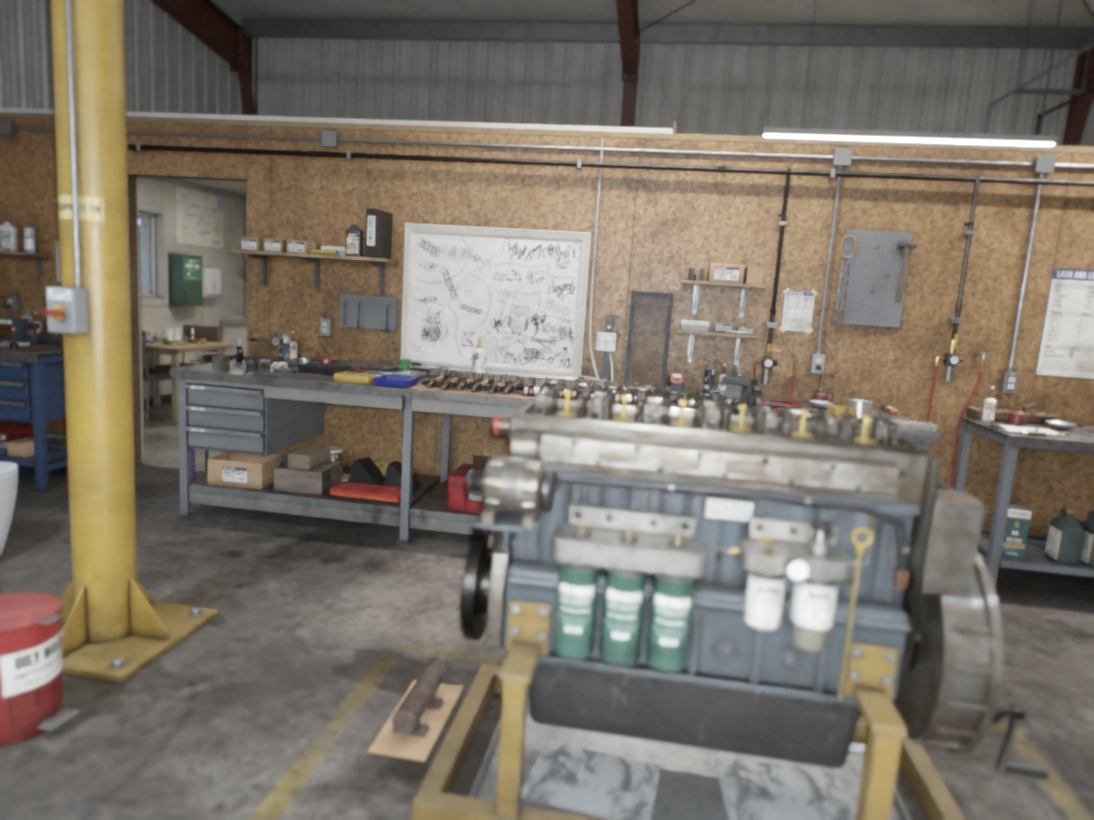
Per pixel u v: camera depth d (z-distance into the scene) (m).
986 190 4.331
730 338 4.679
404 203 4.879
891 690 1.966
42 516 4.352
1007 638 3.524
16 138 5.246
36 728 2.334
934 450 4.585
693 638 2.036
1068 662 3.313
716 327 4.604
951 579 1.924
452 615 3.390
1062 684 3.105
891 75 8.101
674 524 1.997
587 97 8.630
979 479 4.569
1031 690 3.037
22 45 6.098
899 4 7.445
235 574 3.692
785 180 4.444
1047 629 3.659
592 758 2.391
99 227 2.663
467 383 4.256
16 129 5.217
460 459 5.075
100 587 2.859
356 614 3.337
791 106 8.303
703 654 2.047
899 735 1.792
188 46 8.156
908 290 4.476
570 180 4.692
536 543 2.150
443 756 2.237
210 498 4.466
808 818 2.174
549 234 4.704
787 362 4.646
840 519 2.005
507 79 8.723
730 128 8.434
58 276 5.347
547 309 4.785
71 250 2.654
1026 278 4.347
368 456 5.178
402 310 4.928
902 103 8.124
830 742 2.050
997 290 4.399
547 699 2.163
